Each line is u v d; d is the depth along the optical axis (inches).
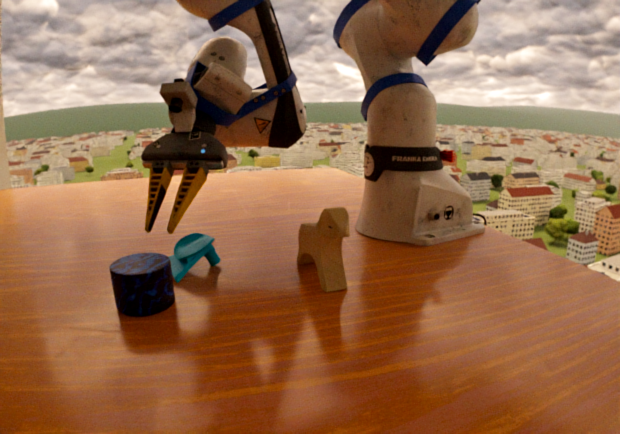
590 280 16.00
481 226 24.20
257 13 19.74
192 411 9.13
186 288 16.47
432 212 22.48
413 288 16.35
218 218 28.05
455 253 20.43
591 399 8.51
